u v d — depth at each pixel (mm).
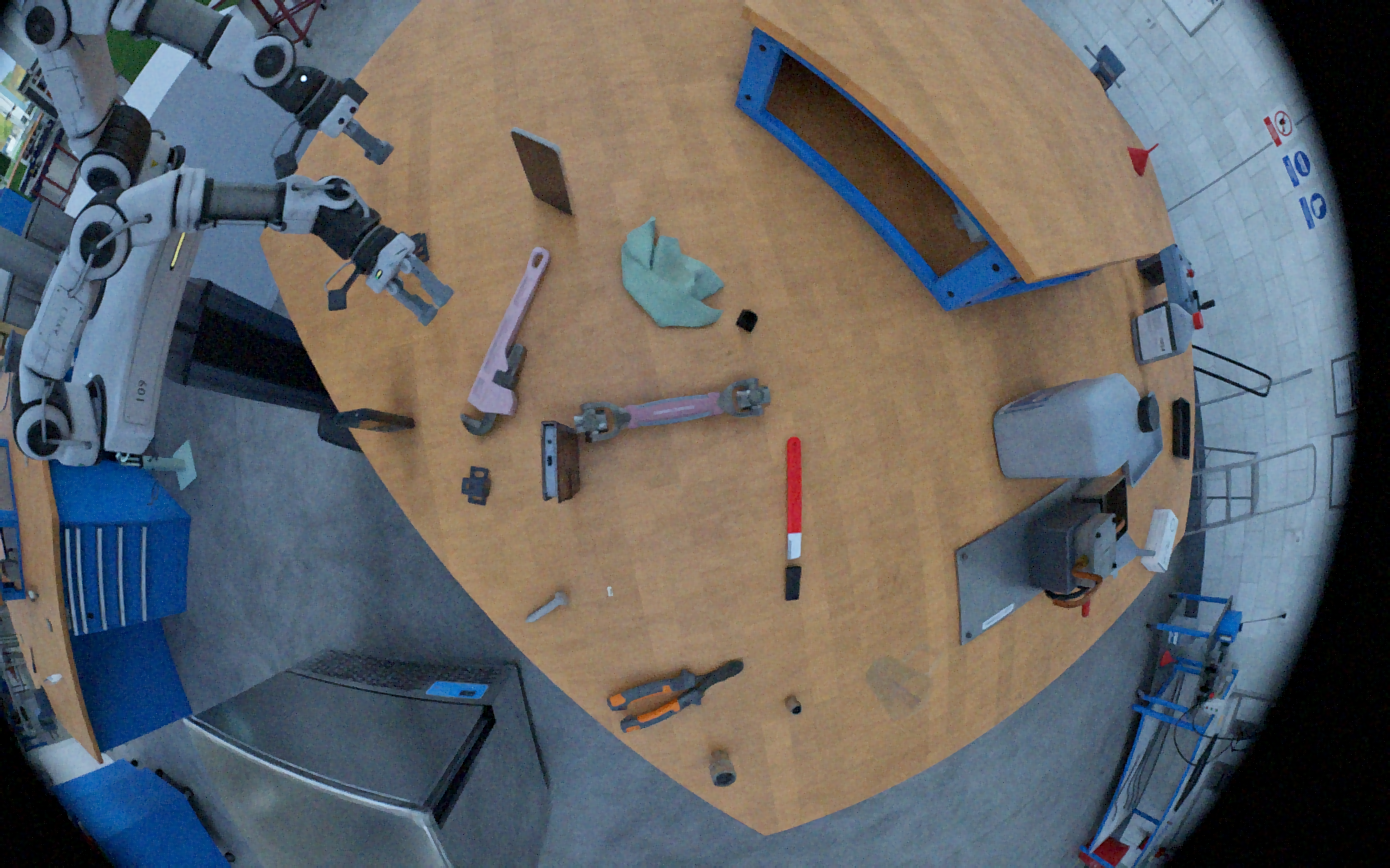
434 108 695
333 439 1202
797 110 690
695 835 1127
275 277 634
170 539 1199
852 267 631
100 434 277
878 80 444
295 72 305
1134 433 326
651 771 1209
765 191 654
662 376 600
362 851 417
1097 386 374
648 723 482
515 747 1000
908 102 438
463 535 558
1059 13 1515
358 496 1407
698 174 659
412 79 715
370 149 436
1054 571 461
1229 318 921
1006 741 1130
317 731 656
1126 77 1229
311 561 1351
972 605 519
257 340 795
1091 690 1124
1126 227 420
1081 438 384
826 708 503
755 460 578
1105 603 499
